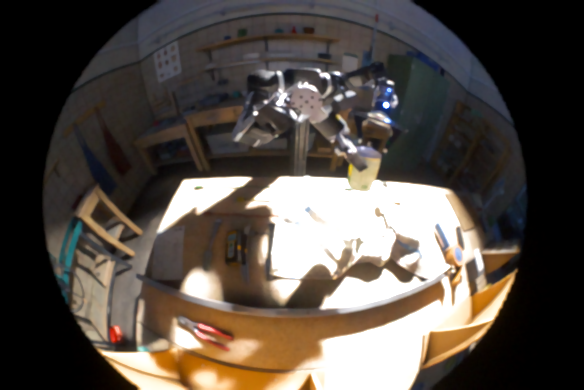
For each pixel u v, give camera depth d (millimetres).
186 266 379
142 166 1694
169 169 2041
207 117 1310
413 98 1015
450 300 220
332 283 360
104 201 697
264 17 722
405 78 893
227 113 1301
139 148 1482
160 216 1428
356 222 477
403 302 286
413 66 684
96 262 590
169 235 444
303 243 439
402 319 249
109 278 588
